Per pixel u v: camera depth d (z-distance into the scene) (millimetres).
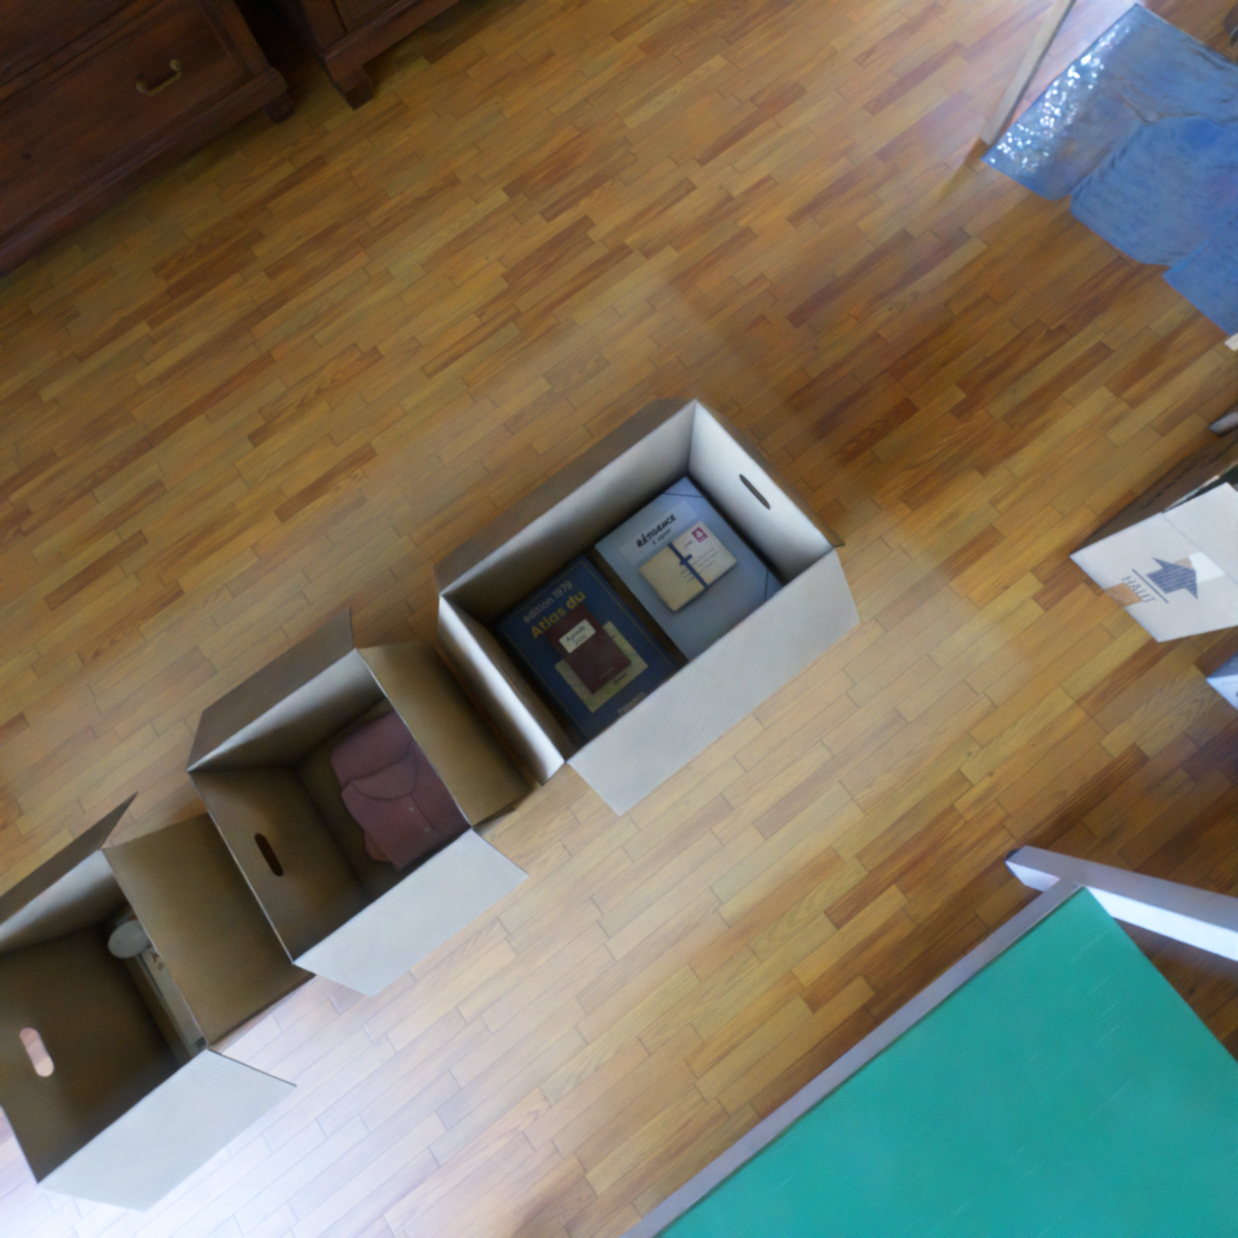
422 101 1592
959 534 1272
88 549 1400
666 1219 884
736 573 1239
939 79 1498
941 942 1124
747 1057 1109
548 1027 1140
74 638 1359
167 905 976
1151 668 1194
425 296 1474
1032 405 1317
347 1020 1166
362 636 1315
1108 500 1265
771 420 1351
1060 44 1495
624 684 1225
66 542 1408
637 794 1032
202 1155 960
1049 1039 878
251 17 1690
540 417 1390
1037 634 1222
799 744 1211
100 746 1306
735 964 1140
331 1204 1107
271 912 938
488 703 1096
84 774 1296
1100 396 1311
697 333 1405
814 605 1011
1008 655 1217
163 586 1370
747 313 1407
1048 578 1242
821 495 1309
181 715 1307
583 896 1182
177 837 1053
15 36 1213
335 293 1493
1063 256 1382
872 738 1204
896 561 1270
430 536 1350
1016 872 1112
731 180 1481
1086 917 906
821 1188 861
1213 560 997
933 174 1447
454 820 1190
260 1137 1136
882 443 1323
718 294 1422
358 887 1190
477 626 1146
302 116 1609
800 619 1012
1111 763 1165
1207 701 1176
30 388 1498
